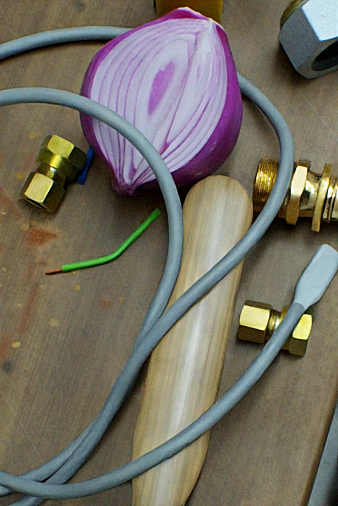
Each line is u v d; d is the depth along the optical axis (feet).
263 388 1.286
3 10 1.400
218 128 1.168
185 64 1.223
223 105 1.165
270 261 1.322
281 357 1.294
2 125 1.363
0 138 1.359
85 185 1.344
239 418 1.277
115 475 1.135
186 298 1.165
